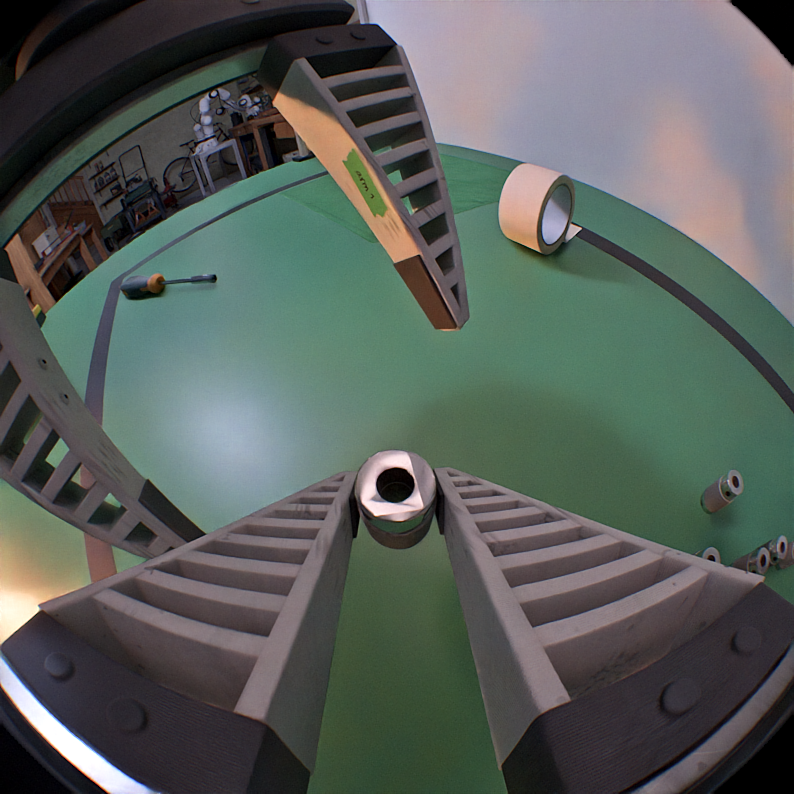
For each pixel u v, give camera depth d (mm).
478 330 251
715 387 186
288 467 198
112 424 240
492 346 240
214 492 191
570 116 401
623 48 197
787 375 170
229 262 391
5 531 157
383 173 64
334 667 123
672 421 178
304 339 268
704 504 134
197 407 238
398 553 160
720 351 207
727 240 281
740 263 277
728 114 131
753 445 146
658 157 313
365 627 136
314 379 240
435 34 448
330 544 51
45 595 124
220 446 213
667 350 217
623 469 167
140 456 214
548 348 233
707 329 226
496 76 450
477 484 79
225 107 2477
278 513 66
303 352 259
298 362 253
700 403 181
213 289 352
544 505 60
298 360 254
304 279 328
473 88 519
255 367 256
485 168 532
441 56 498
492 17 317
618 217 382
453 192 445
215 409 234
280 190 581
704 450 159
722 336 218
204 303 335
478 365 230
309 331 274
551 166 522
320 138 63
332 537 53
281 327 283
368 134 59
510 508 66
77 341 367
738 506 125
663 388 196
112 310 395
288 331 278
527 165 263
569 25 229
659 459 165
